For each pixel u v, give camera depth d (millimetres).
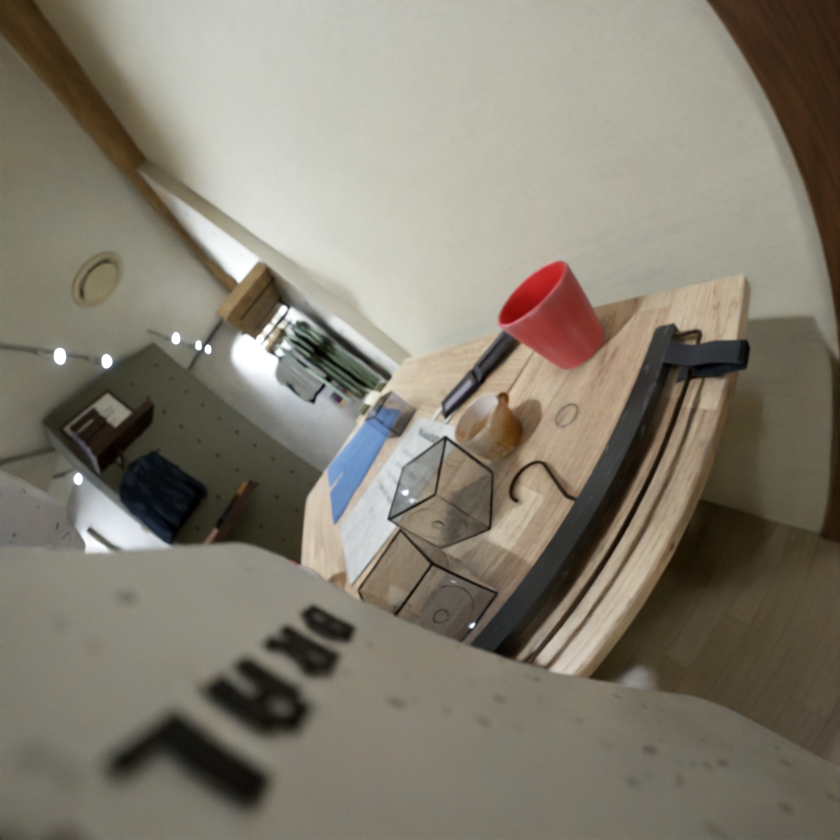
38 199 714
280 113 444
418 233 637
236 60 326
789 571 407
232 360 4283
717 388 169
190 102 489
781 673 295
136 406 2185
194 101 481
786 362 258
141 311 2209
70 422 1633
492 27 176
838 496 279
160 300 2407
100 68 417
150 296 2211
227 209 1165
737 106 115
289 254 1287
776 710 257
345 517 688
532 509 271
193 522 2065
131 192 1256
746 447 441
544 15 143
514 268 556
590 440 261
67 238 1019
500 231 487
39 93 416
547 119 252
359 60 276
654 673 543
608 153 245
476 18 173
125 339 2198
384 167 487
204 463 2423
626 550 170
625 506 192
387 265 868
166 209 1501
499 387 478
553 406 339
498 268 587
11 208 610
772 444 374
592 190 305
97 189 1007
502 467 350
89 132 677
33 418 1391
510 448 349
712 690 395
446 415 566
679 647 539
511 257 533
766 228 176
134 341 2364
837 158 81
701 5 73
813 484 332
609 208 311
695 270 288
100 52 348
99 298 1577
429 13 184
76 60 394
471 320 867
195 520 2087
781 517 476
